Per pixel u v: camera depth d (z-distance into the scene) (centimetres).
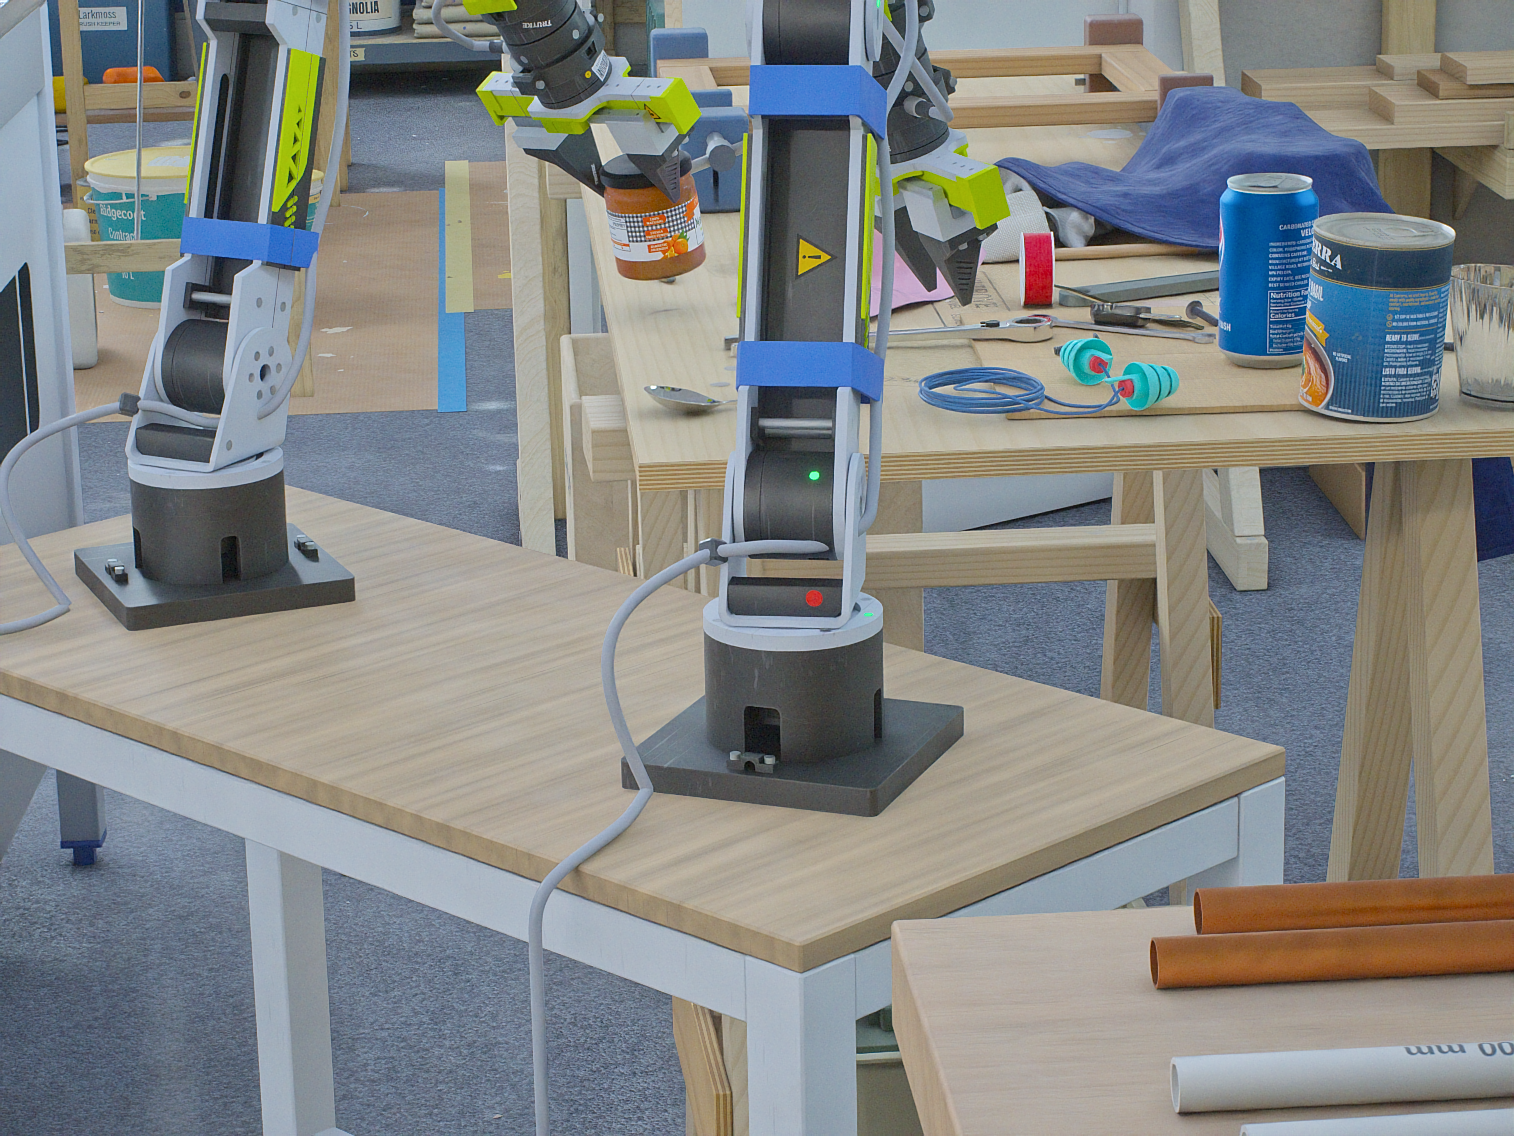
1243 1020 108.3
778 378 198.5
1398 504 261.9
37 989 349.5
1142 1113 102.4
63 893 373.1
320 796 200.5
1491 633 445.0
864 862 186.4
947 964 112.8
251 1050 334.8
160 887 374.1
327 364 592.6
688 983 183.0
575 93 260.1
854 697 196.8
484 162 763.3
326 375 585.4
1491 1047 102.4
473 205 718.7
